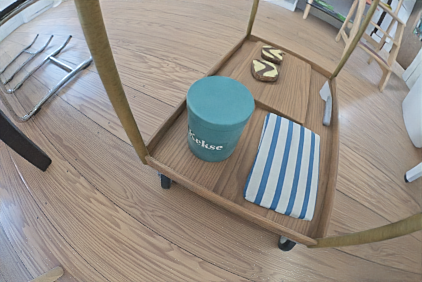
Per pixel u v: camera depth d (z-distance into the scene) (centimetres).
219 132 26.2
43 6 155.8
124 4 116.6
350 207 42.2
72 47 76.6
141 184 42.7
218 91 27.7
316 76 57.3
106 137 48.5
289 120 42.5
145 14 99.1
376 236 13.4
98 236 34.6
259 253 36.0
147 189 42.2
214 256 35.4
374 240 13.6
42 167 38.7
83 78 61.7
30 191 36.4
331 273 32.0
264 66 49.1
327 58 89.8
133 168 44.6
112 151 46.4
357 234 17.2
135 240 35.6
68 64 67.4
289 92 47.0
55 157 43.3
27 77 61.1
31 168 40.1
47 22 116.6
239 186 34.0
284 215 31.4
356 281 29.2
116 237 35.3
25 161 40.8
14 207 32.3
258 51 57.2
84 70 64.5
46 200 36.4
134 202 40.2
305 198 32.1
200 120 25.2
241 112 25.9
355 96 72.7
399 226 10.1
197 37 81.3
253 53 56.0
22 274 22.2
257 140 39.7
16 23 138.2
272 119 41.9
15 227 29.2
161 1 117.8
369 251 33.9
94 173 42.6
